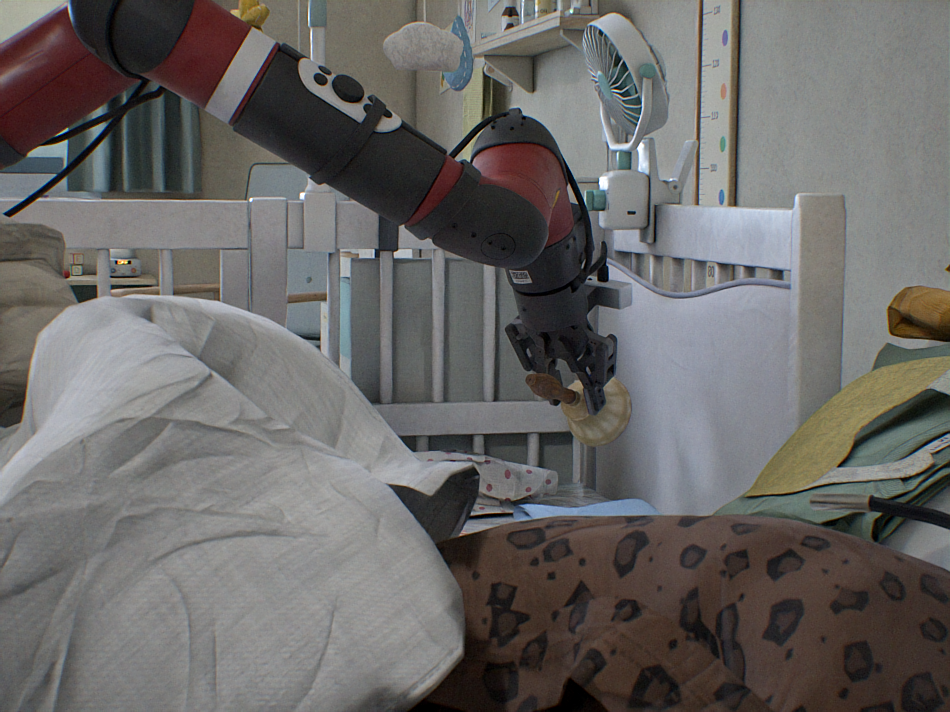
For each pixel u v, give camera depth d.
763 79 3.065
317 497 0.435
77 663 0.377
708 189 3.299
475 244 1.589
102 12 1.490
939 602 0.432
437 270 2.163
